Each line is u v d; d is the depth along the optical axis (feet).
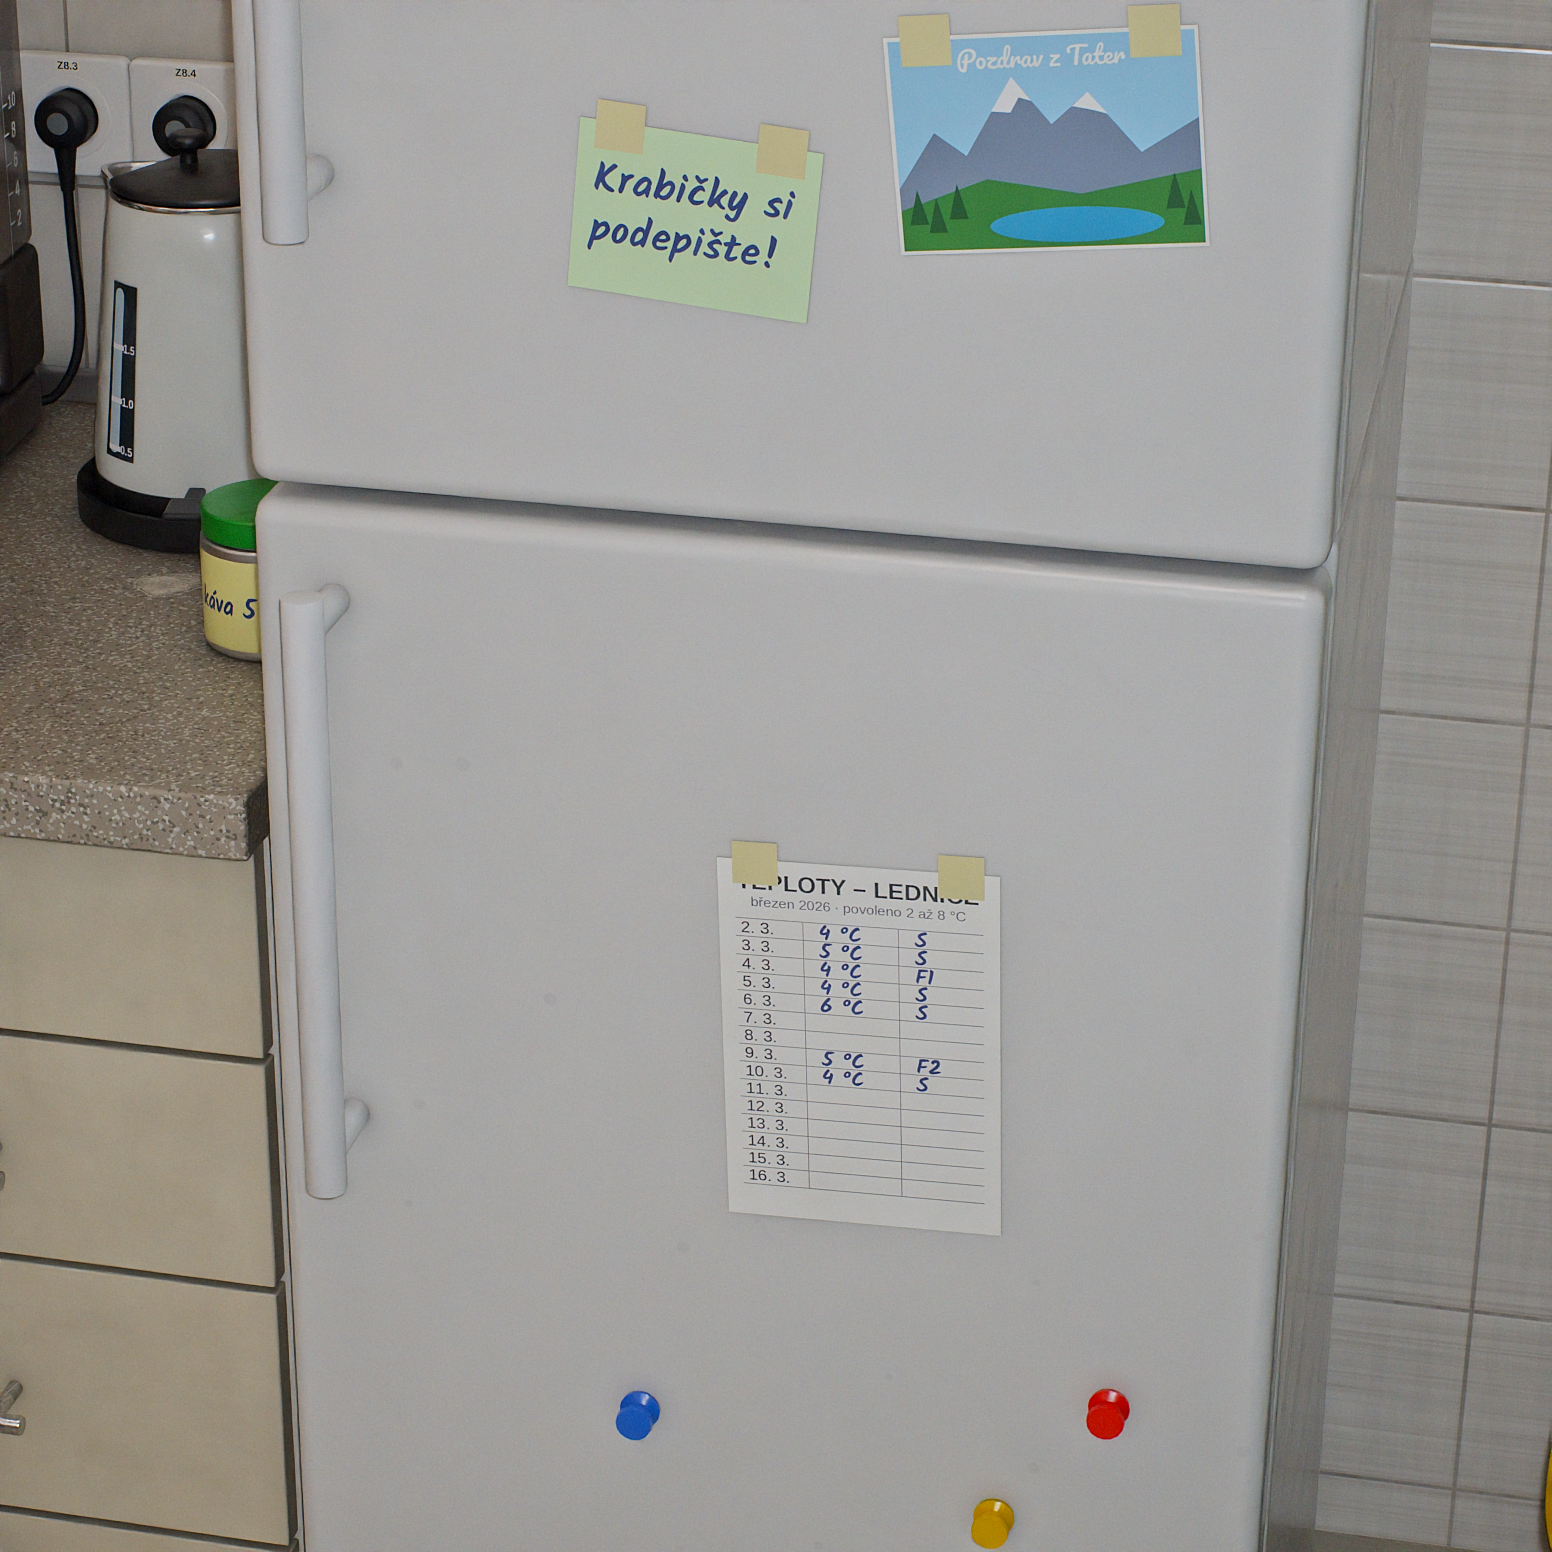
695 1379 7.096
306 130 6.297
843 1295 6.955
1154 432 6.189
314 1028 6.736
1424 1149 8.937
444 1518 7.345
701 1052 6.820
